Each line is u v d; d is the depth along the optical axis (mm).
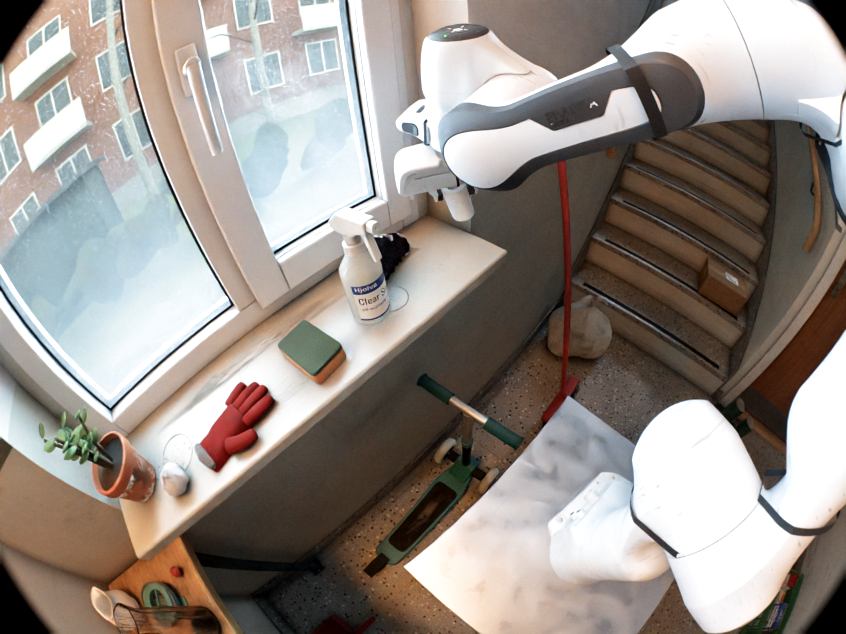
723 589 84
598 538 286
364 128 499
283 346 449
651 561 200
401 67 456
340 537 1019
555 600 336
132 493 255
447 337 842
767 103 80
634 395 1335
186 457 350
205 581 319
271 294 494
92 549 199
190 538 419
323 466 691
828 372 71
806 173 570
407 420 925
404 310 527
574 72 657
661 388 1332
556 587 353
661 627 530
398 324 507
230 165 335
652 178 1545
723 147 1284
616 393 1359
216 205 349
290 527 719
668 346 1360
